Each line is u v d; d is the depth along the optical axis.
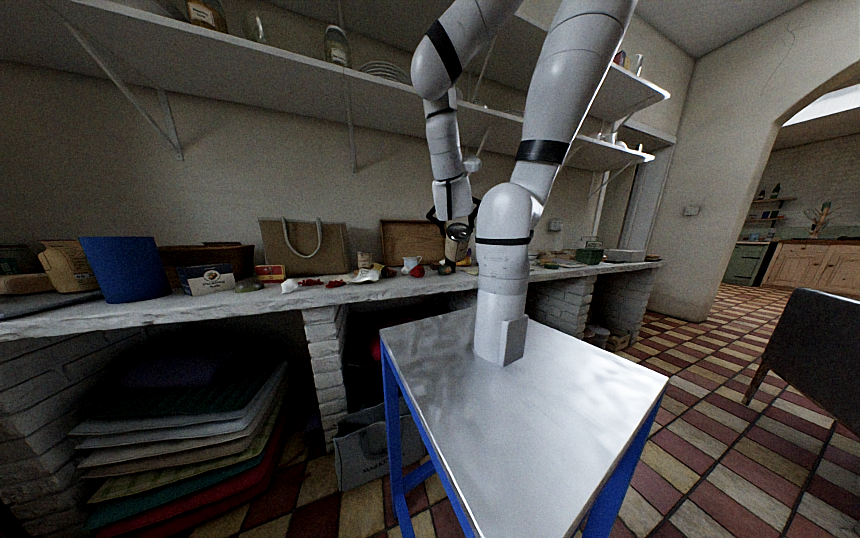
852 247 2.658
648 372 0.320
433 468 0.644
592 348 0.389
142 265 0.536
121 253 0.505
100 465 0.546
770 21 1.498
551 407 0.255
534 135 0.280
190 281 0.572
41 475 0.498
